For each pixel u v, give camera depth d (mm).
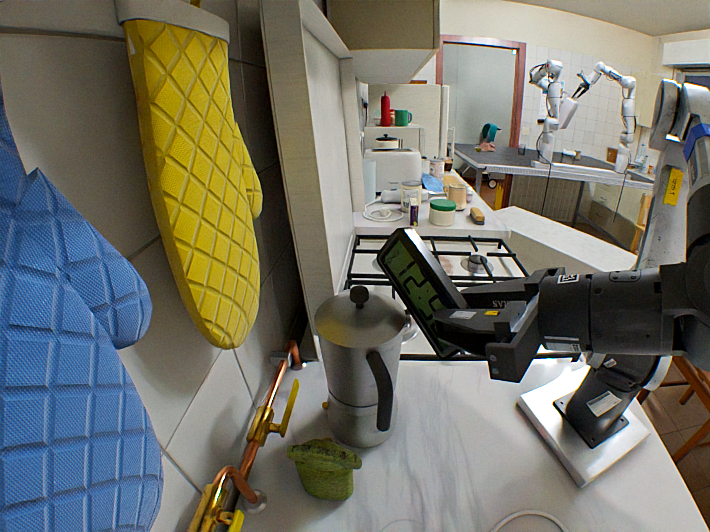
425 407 416
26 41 84
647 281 143
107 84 145
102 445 106
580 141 3026
